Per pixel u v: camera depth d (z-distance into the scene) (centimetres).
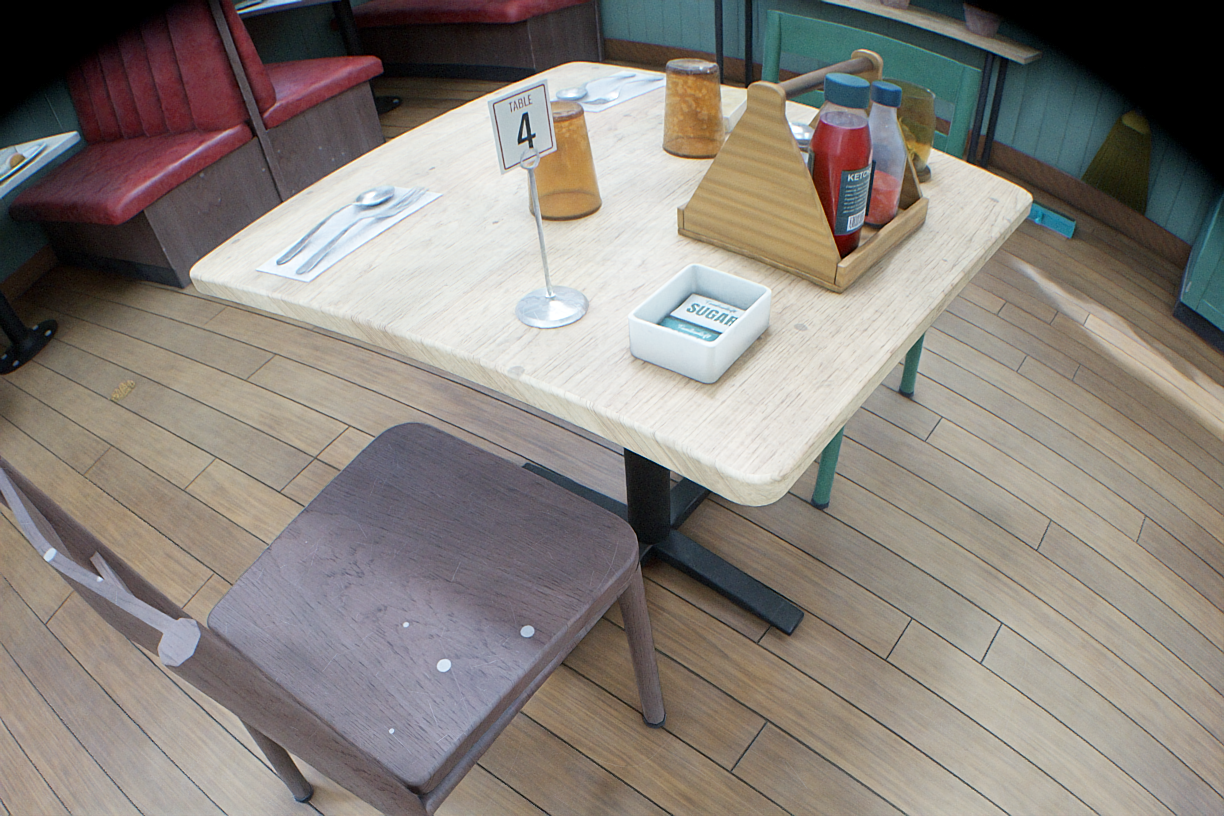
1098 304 161.1
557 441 150.3
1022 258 168.6
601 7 210.4
